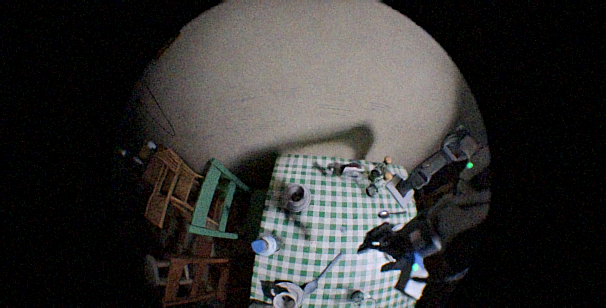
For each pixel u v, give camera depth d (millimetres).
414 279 67
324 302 285
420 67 162
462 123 206
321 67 294
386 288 275
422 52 113
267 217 470
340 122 498
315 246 406
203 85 329
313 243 412
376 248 171
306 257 386
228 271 558
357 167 516
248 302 453
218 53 219
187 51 157
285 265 372
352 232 422
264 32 183
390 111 376
